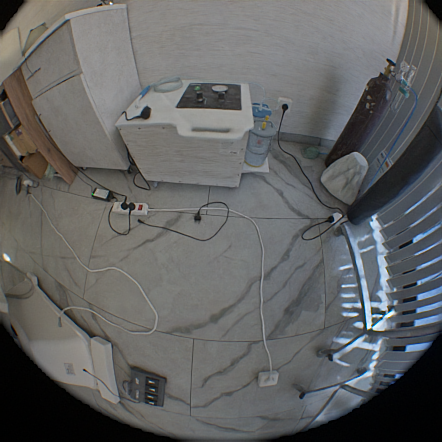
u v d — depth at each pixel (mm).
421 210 378
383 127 688
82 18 212
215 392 245
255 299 559
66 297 415
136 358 324
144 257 643
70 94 406
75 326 298
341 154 841
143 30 537
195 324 484
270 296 565
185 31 572
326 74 680
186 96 613
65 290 438
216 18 518
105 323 405
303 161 1022
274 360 365
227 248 696
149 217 763
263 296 566
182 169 720
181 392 226
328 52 571
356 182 725
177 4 442
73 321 340
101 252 622
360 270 487
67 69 327
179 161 675
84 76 376
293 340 422
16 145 423
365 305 378
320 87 756
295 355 367
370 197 597
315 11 403
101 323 398
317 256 663
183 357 374
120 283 550
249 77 780
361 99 589
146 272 603
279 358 369
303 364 323
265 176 937
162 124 513
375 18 273
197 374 318
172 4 438
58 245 581
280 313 513
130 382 189
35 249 504
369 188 634
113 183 869
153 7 436
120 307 479
